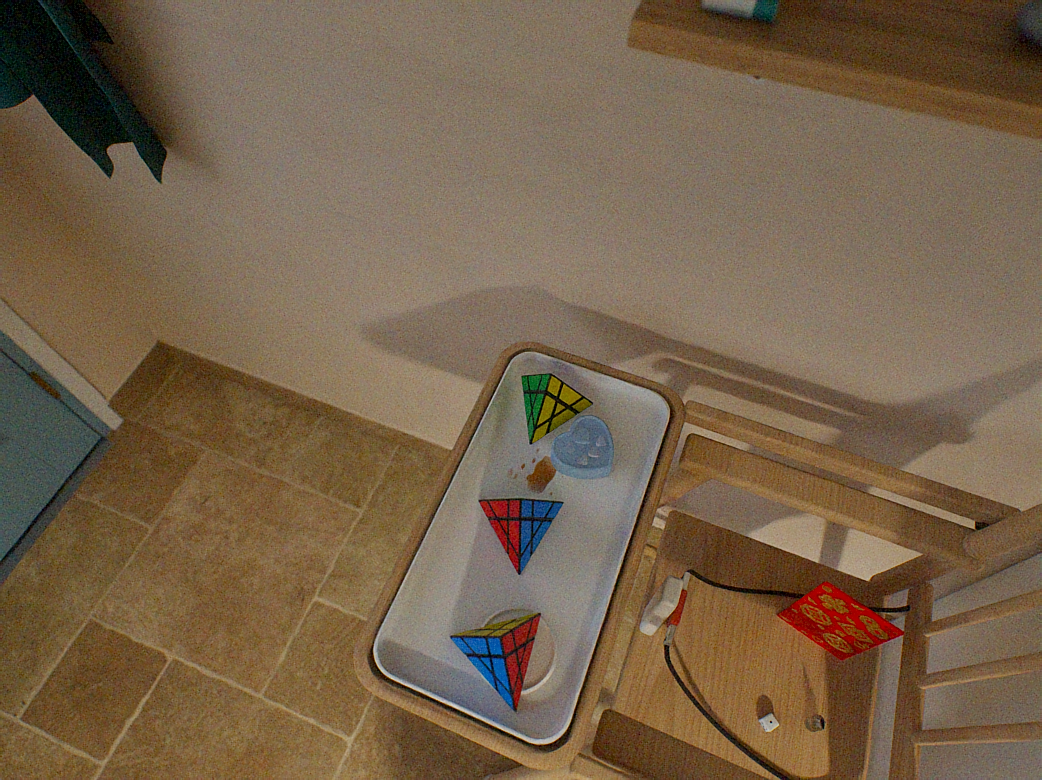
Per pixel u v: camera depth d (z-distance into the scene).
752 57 0.457
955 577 1.174
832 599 0.782
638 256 0.837
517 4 0.633
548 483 0.786
